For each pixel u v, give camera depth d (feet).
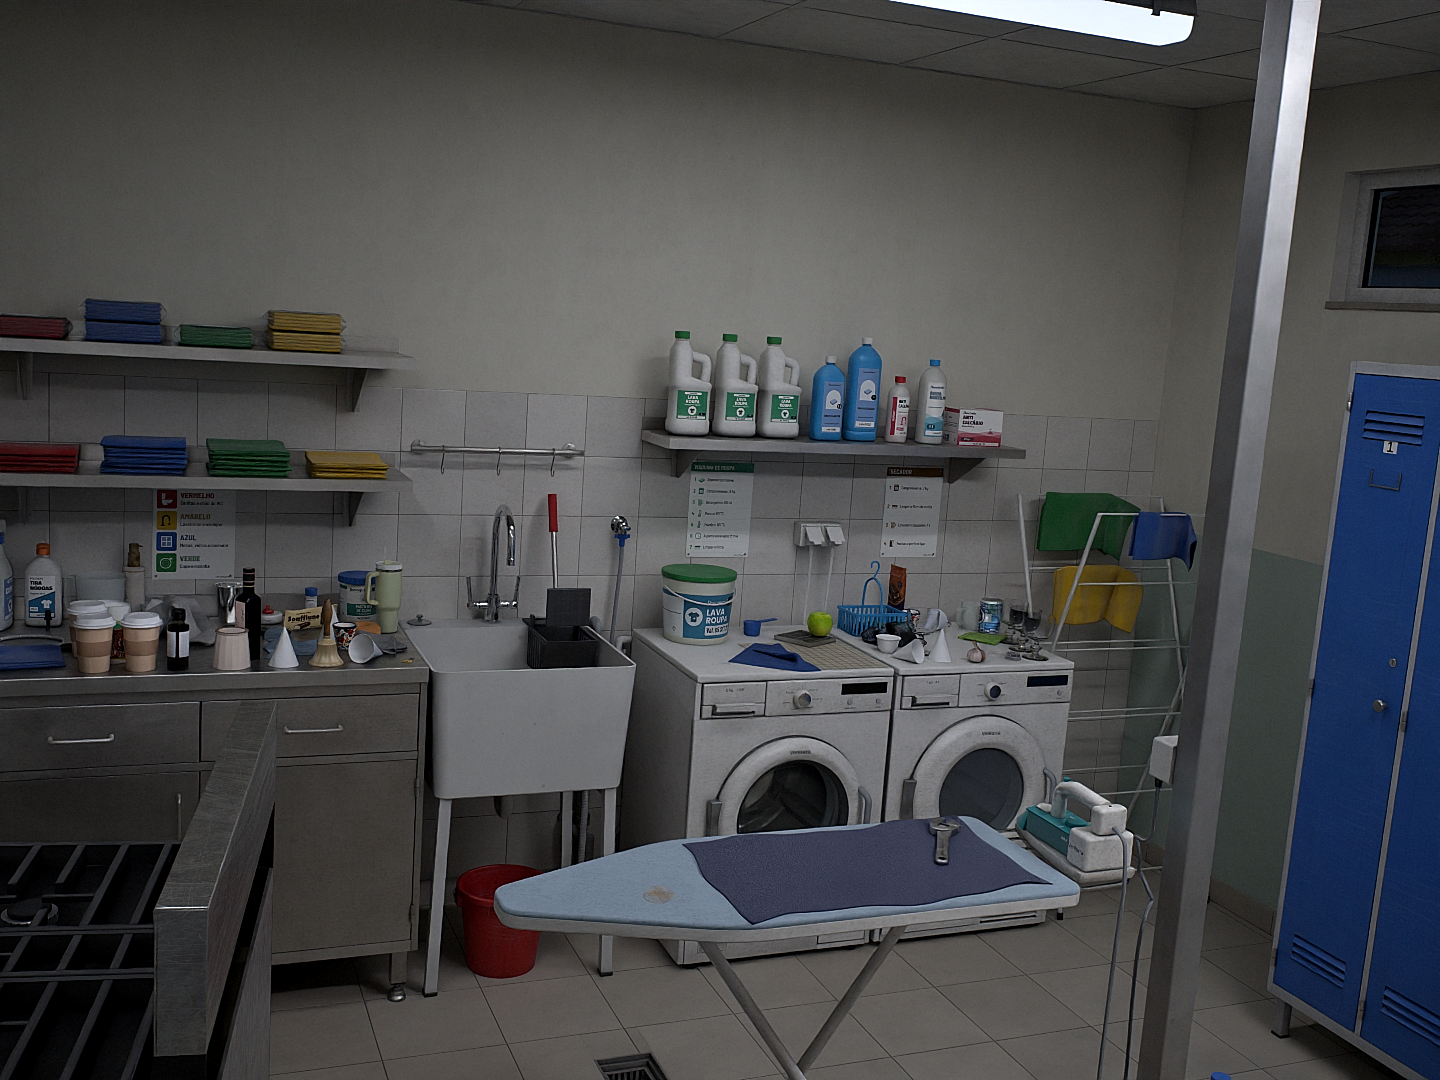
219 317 12.290
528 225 13.156
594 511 13.860
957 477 15.112
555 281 13.338
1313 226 14.087
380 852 11.573
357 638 11.458
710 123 13.645
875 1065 11.446
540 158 13.095
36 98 11.497
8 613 11.669
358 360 11.823
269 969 7.207
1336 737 11.685
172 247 12.058
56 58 11.503
